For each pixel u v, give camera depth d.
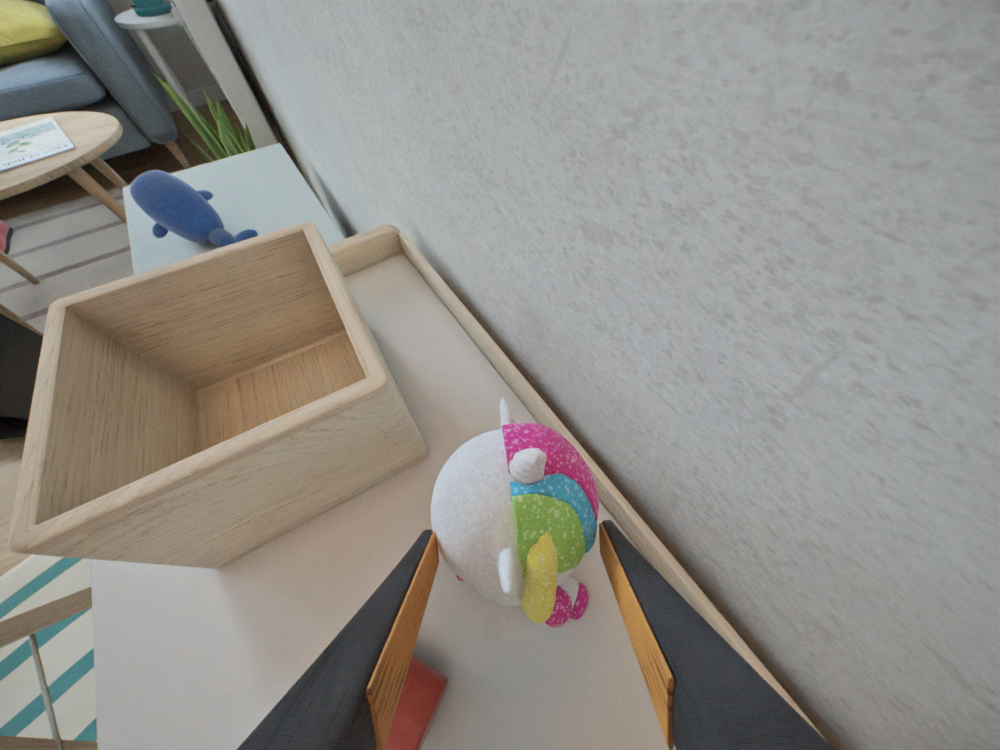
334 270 0.218
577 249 0.170
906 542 0.106
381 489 0.258
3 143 0.955
